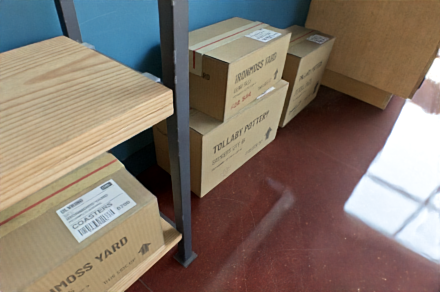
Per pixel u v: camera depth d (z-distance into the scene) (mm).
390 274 684
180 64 321
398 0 1047
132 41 633
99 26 550
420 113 1332
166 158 859
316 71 1156
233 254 706
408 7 1037
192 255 690
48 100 301
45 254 354
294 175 939
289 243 741
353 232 779
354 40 1243
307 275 674
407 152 1081
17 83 325
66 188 440
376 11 1121
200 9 752
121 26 590
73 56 392
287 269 684
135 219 432
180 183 462
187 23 297
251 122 839
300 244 740
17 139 248
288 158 1003
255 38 724
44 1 444
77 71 357
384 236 773
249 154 962
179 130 384
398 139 1145
